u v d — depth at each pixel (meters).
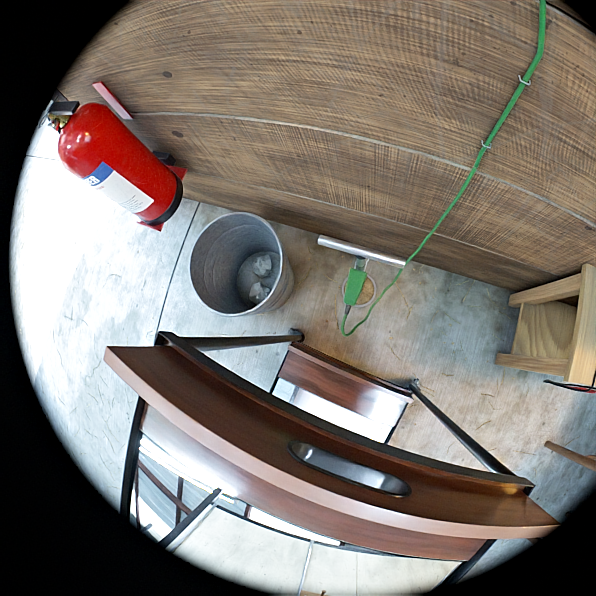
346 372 0.733
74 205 1.065
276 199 0.770
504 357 0.813
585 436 0.768
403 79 0.279
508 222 0.499
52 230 1.045
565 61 0.165
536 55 0.174
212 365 0.220
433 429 0.831
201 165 0.668
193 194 0.941
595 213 0.348
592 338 0.473
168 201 0.642
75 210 1.057
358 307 0.925
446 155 0.388
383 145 0.414
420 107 0.314
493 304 0.911
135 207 0.565
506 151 0.328
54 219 1.059
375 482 0.169
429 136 0.361
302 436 0.190
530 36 0.162
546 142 0.278
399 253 0.912
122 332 0.922
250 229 0.809
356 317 0.918
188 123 0.475
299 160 0.531
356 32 0.230
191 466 0.201
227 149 0.553
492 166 0.370
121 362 0.143
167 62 0.304
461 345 0.887
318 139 0.446
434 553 0.174
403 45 0.232
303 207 0.772
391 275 0.942
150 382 0.144
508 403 0.835
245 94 0.368
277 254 0.961
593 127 0.214
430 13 0.184
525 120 0.263
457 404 0.846
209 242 0.754
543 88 0.209
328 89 0.328
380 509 0.122
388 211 0.639
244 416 0.178
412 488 0.159
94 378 0.879
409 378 0.872
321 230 0.925
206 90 0.369
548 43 0.158
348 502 0.124
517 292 0.909
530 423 0.810
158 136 0.551
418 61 0.247
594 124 0.210
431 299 0.922
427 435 0.828
